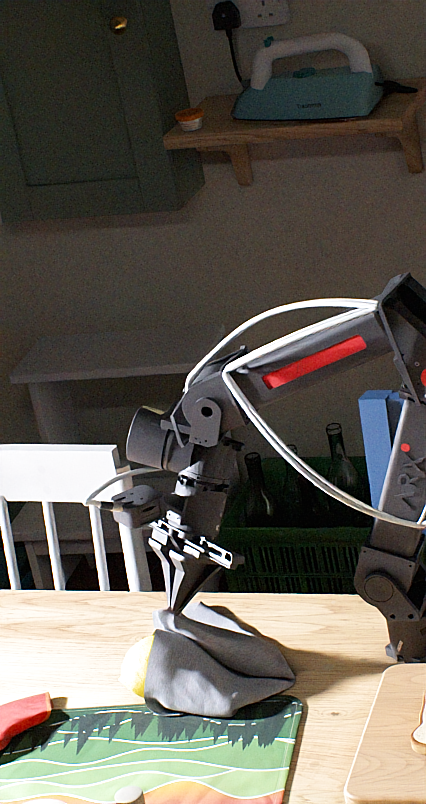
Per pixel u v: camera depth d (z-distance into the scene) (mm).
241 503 3896
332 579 3753
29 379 3885
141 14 3579
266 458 4026
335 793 1972
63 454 2590
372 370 3906
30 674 2298
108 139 3712
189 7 3694
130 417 4152
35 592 2478
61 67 3678
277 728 2092
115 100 3670
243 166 3755
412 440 2038
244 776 2024
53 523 2647
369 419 2385
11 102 3747
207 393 2084
